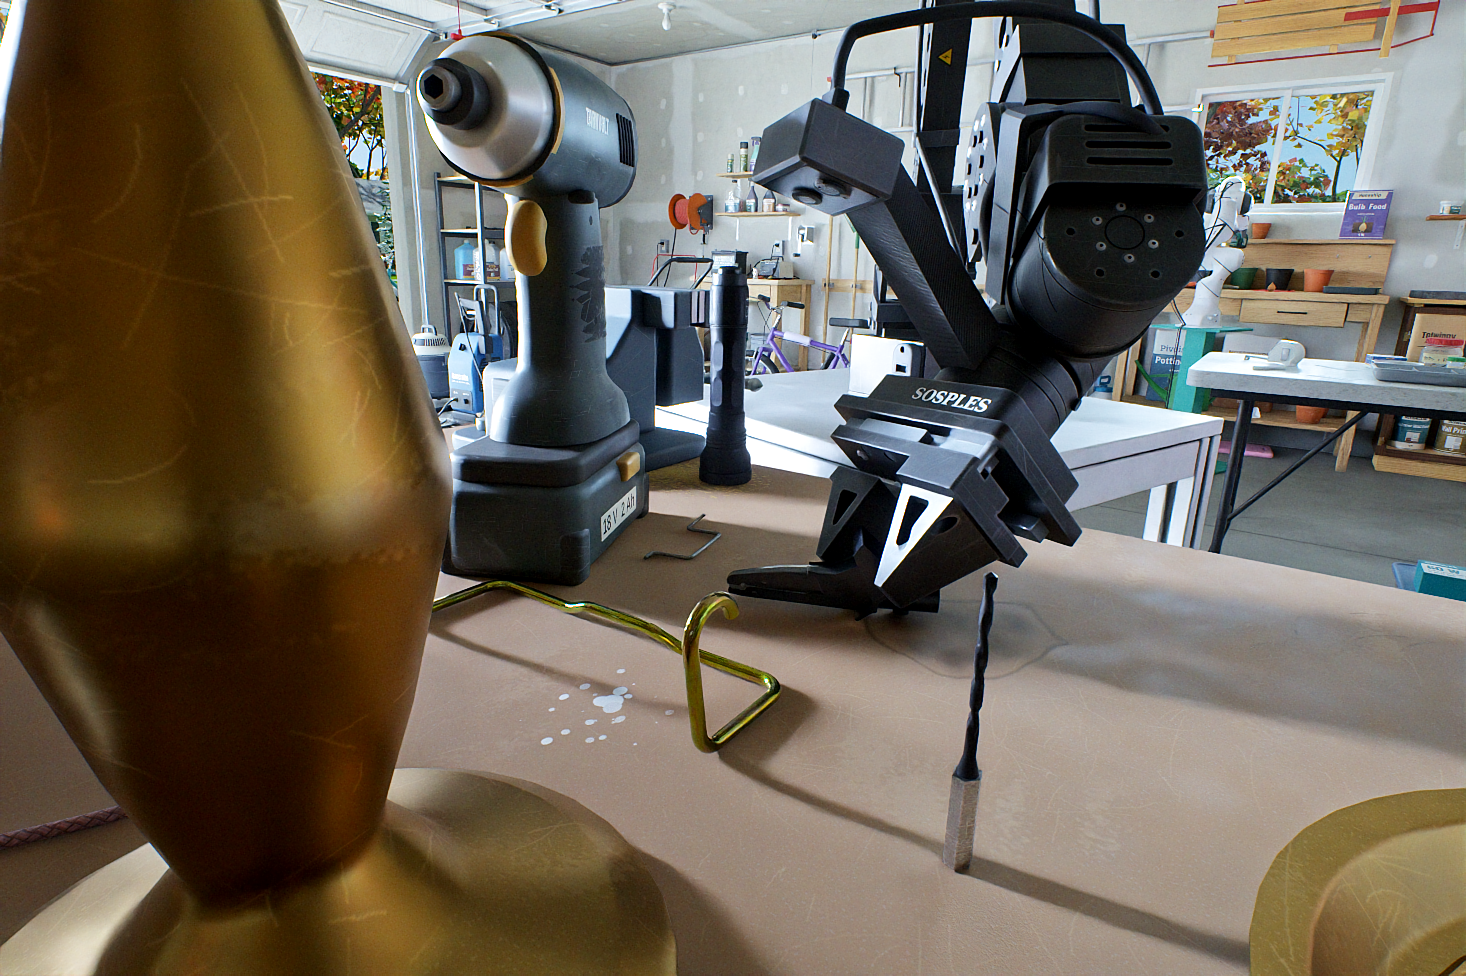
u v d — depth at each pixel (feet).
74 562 0.311
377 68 17.196
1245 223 14.343
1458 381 6.167
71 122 0.305
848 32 1.016
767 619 1.111
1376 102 13.958
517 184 1.105
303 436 0.341
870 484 1.186
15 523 0.310
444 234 19.403
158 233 0.312
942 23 2.167
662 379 2.115
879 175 0.968
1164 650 1.049
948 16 1.015
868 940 0.588
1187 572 1.324
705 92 21.392
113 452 0.309
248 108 0.332
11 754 0.776
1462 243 13.456
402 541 0.385
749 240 21.532
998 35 1.397
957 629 1.095
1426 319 7.193
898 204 1.011
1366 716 0.904
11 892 0.611
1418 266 13.836
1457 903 0.617
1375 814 0.645
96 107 0.306
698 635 0.729
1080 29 1.030
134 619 0.322
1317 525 10.667
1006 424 0.957
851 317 19.953
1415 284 13.906
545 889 0.535
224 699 0.351
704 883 0.637
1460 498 12.158
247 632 0.341
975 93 17.450
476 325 16.191
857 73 18.883
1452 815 0.649
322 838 0.423
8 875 0.628
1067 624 1.119
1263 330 15.306
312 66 16.233
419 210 18.617
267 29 0.347
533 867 0.551
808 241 20.503
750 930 0.594
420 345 16.963
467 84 0.949
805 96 19.760
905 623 1.109
